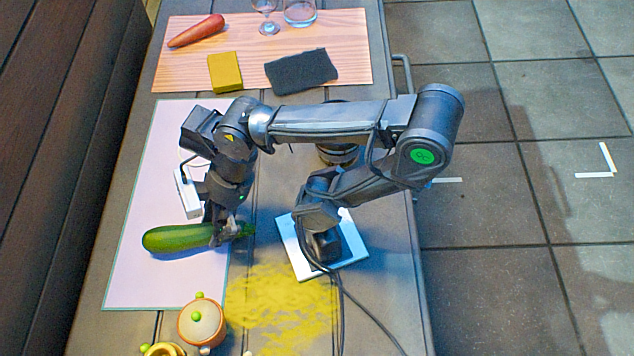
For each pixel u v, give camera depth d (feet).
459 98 1.768
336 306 2.686
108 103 3.848
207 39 3.976
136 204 3.096
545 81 6.406
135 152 3.350
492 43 6.864
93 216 3.540
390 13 7.324
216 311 2.441
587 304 4.709
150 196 3.127
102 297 2.761
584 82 6.369
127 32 4.269
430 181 1.898
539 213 5.315
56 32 3.140
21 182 2.730
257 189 3.144
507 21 7.119
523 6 7.299
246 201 3.090
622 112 6.075
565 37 6.877
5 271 2.572
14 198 2.665
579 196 5.397
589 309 4.681
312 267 2.760
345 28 3.990
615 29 6.930
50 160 3.021
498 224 5.237
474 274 4.927
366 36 3.924
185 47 3.930
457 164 5.704
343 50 3.840
